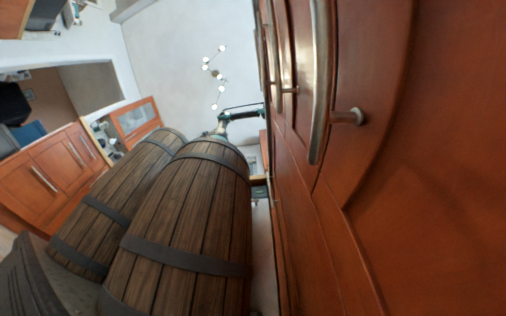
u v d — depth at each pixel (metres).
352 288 0.058
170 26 1.204
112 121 1.082
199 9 1.099
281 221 0.531
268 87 0.503
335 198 0.115
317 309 0.110
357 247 0.069
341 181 0.104
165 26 1.190
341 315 0.055
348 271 0.071
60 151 0.398
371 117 0.060
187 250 0.169
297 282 0.242
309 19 0.089
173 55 1.494
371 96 0.056
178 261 0.146
